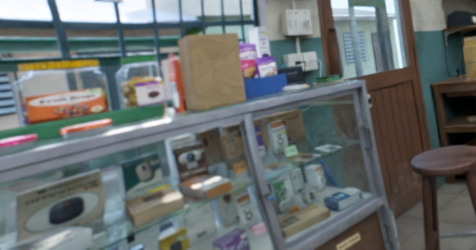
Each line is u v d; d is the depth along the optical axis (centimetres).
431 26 275.4
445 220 201.2
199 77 76.0
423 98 253.7
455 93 260.0
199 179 81.0
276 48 149.6
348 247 111.0
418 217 209.3
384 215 129.5
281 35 152.9
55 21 86.6
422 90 253.9
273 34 148.8
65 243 55.9
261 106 88.9
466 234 143.2
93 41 201.9
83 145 53.3
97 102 77.5
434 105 265.6
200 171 88.8
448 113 282.7
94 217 69.9
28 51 211.3
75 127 55.2
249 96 102.1
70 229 60.1
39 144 205.6
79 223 68.6
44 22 86.1
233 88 85.1
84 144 53.4
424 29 265.9
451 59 297.8
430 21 274.9
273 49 148.0
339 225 106.7
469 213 206.8
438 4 289.1
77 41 196.4
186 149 86.5
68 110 74.3
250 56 116.3
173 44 273.3
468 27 277.9
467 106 313.7
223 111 77.7
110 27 94.8
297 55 155.4
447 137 264.0
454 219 201.1
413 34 252.1
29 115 71.8
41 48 204.5
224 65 83.3
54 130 58.9
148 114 70.3
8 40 180.4
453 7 312.2
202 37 77.6
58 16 87.0
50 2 86.5
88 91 76.5
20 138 51.1
